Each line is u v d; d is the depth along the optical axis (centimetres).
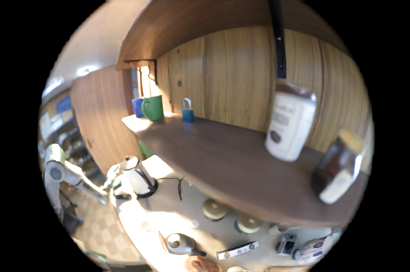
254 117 23.9
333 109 8.1
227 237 25.4
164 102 45.3
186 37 19.7
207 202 34.8
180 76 32.4
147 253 14.0
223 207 32.3
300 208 5.4
